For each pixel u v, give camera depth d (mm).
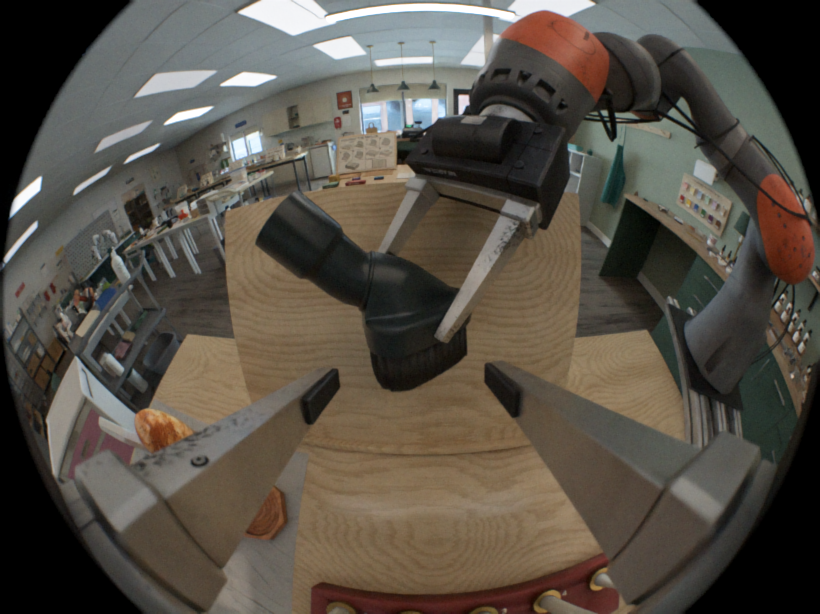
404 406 280
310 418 64
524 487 238
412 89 4474
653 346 372
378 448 282
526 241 241
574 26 82
